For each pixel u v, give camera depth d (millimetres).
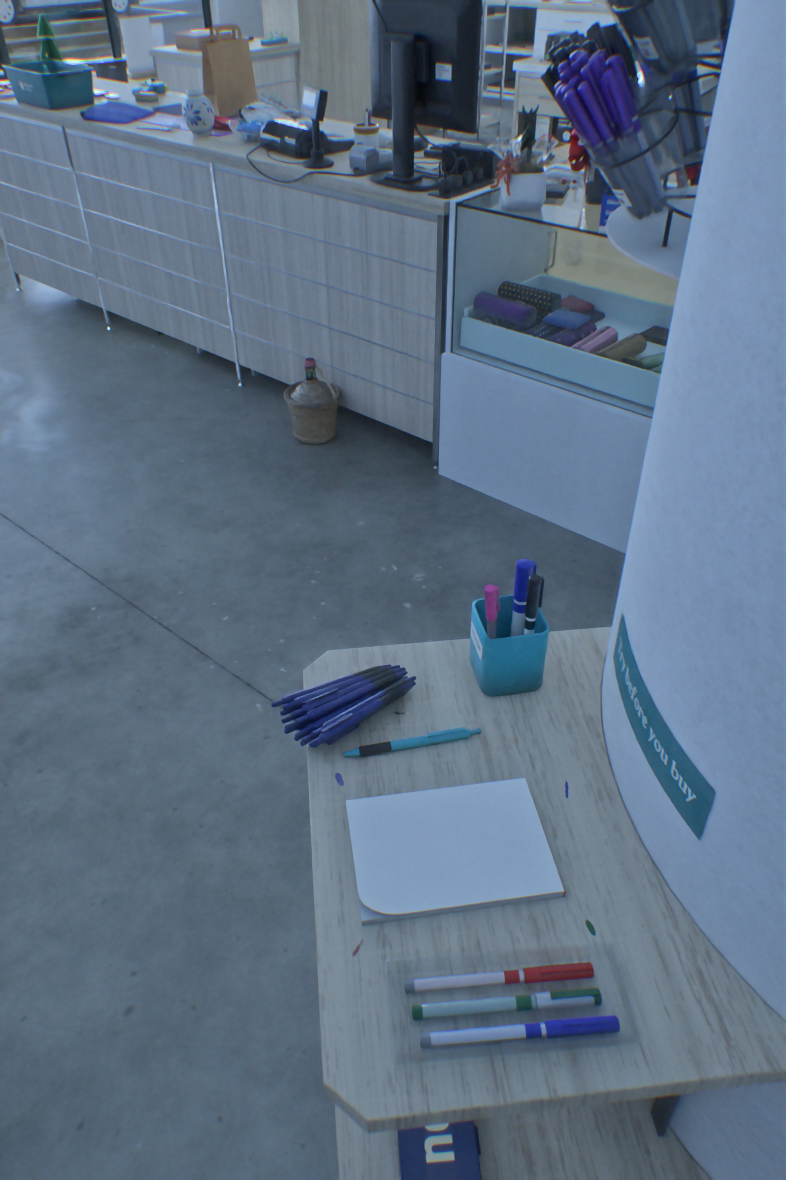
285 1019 1680
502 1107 634
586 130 823
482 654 921
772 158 500
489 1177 859
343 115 6520
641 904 753
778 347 512
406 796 835
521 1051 659
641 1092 644
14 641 2552
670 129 819
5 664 2475
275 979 1742
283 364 3609
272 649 2509
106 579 2781
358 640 2535
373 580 2758
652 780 765
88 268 4266
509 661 918
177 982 1740
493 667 919
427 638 2538
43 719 2306
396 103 2705
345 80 6406
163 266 3846
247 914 1853
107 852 1980
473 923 741
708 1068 649
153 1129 1536
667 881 770
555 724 917
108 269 4152
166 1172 1485
